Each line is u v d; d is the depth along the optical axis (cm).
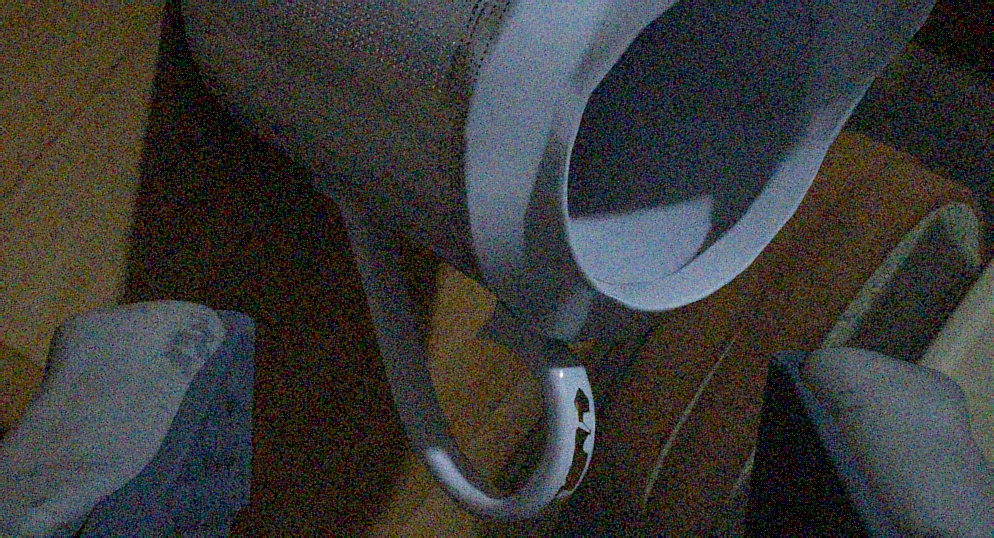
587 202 26.8
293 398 31.5
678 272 24.0
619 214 26.4
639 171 26.8
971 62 42.5
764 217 24.3
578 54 20.2
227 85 25.8
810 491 10.2
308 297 30.6
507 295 22.0
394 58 21.6
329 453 32.8
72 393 9.9
